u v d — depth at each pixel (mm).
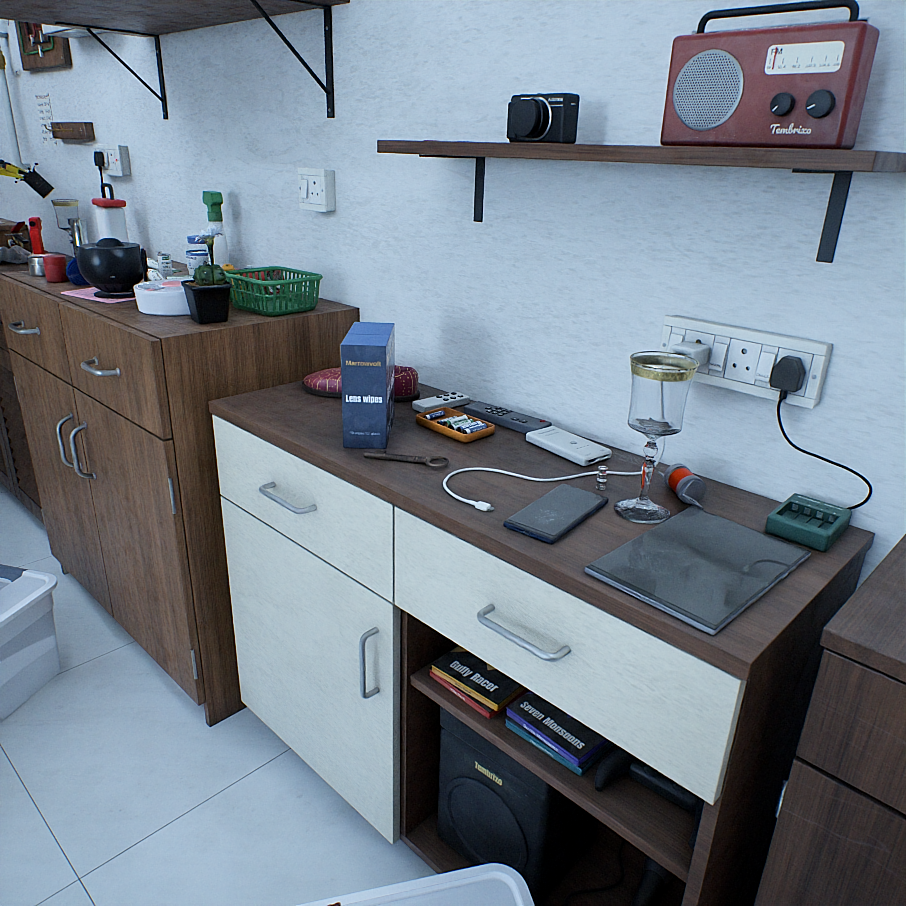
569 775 999
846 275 919
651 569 840
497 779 1146
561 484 1050
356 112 1464
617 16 1040
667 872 1217
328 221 1615
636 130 1064
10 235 2914
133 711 1699
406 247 1463
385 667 1173
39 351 1766
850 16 767
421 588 1050
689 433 1129
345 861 1359
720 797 796
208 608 1560
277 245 1776
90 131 2318
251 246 1858
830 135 786
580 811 1207
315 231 1657
